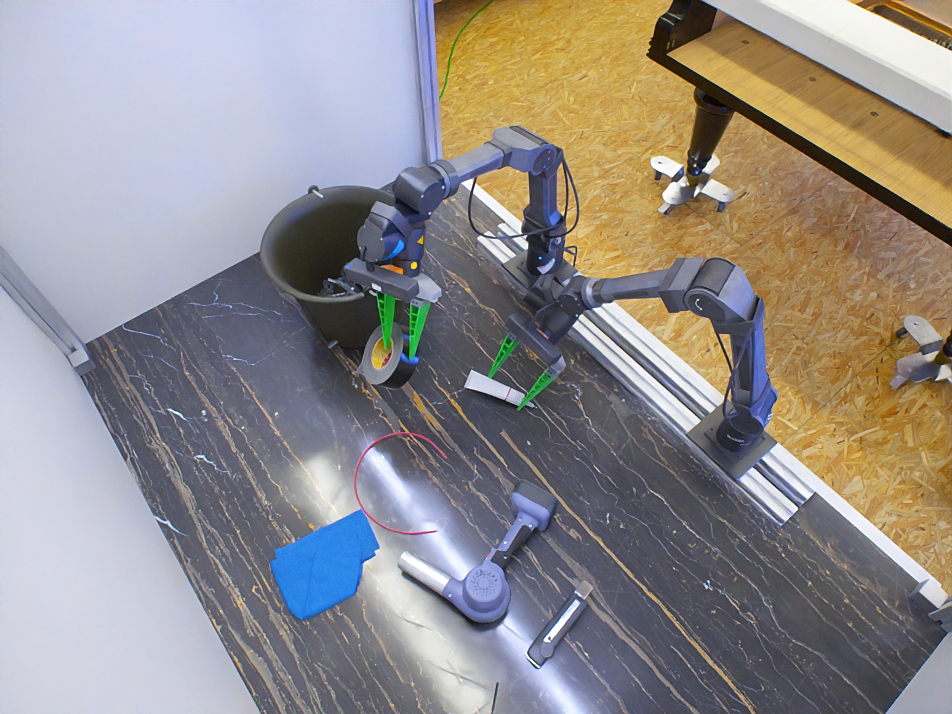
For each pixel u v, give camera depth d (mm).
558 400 1394
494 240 1601
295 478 1297
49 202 1222
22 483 699
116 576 807
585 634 1131
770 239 2774
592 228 2814
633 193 2935
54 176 1197
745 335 1034
